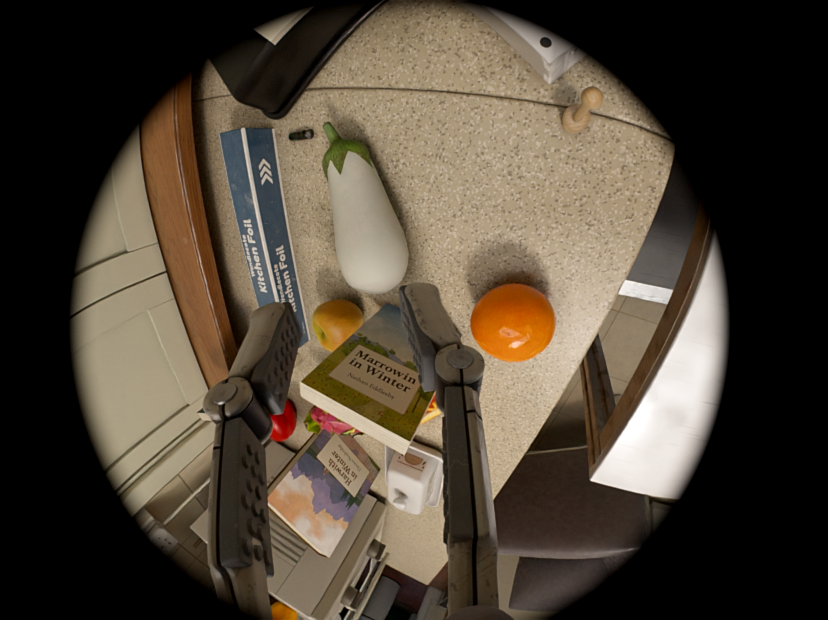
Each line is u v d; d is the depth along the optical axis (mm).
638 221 222
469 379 64
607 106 192
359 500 528
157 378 489
